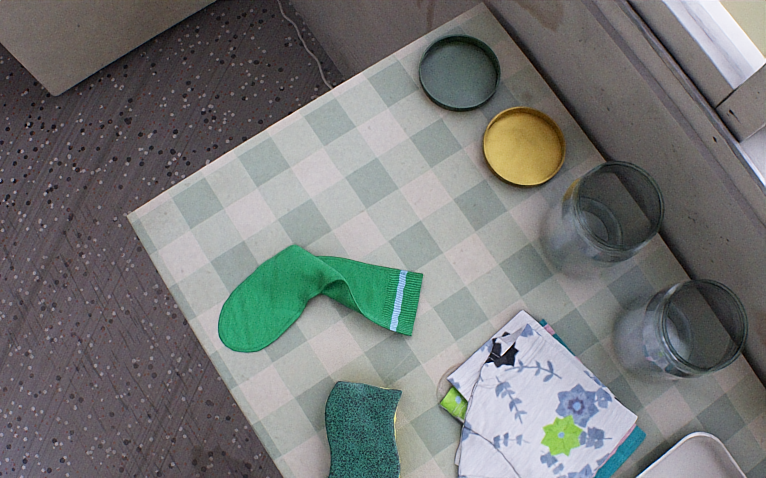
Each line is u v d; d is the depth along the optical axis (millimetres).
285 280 711
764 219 588
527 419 678
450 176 749
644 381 703
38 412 1526
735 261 651
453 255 731
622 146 728
